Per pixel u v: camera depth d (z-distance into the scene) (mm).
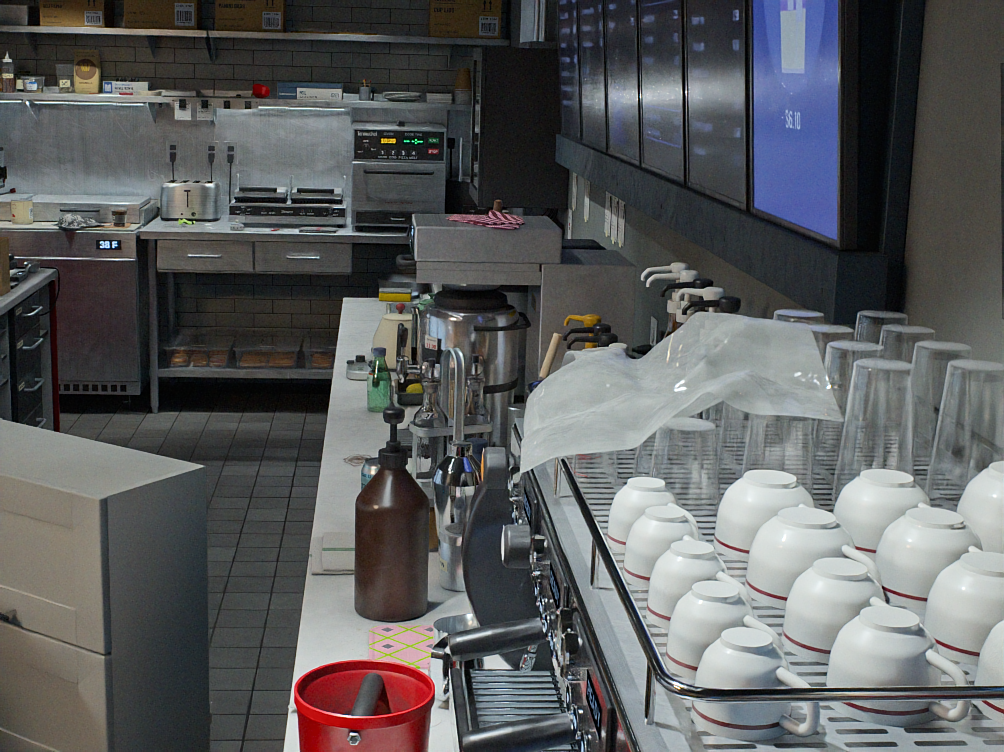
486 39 7458
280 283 7930
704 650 1002
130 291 7112
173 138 7722
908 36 1834
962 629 1048
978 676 978
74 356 7155
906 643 947
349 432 3312
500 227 2991
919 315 1840
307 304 7966
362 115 7777
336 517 2700
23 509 3474
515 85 5101
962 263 1706
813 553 1138
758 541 1169
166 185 7451
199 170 7767
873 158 2017
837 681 965
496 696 1714
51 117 7649
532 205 5193
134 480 3476
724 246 2449
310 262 7172
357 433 3305
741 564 1246
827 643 1041
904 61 1840
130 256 7083
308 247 7156
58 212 7262
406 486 2190
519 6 7044
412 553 2192
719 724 923
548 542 1328
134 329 7151
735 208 2420
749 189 2355
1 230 7008
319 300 7968
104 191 7749
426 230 2990
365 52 7716
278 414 7357
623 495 1272
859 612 1038
